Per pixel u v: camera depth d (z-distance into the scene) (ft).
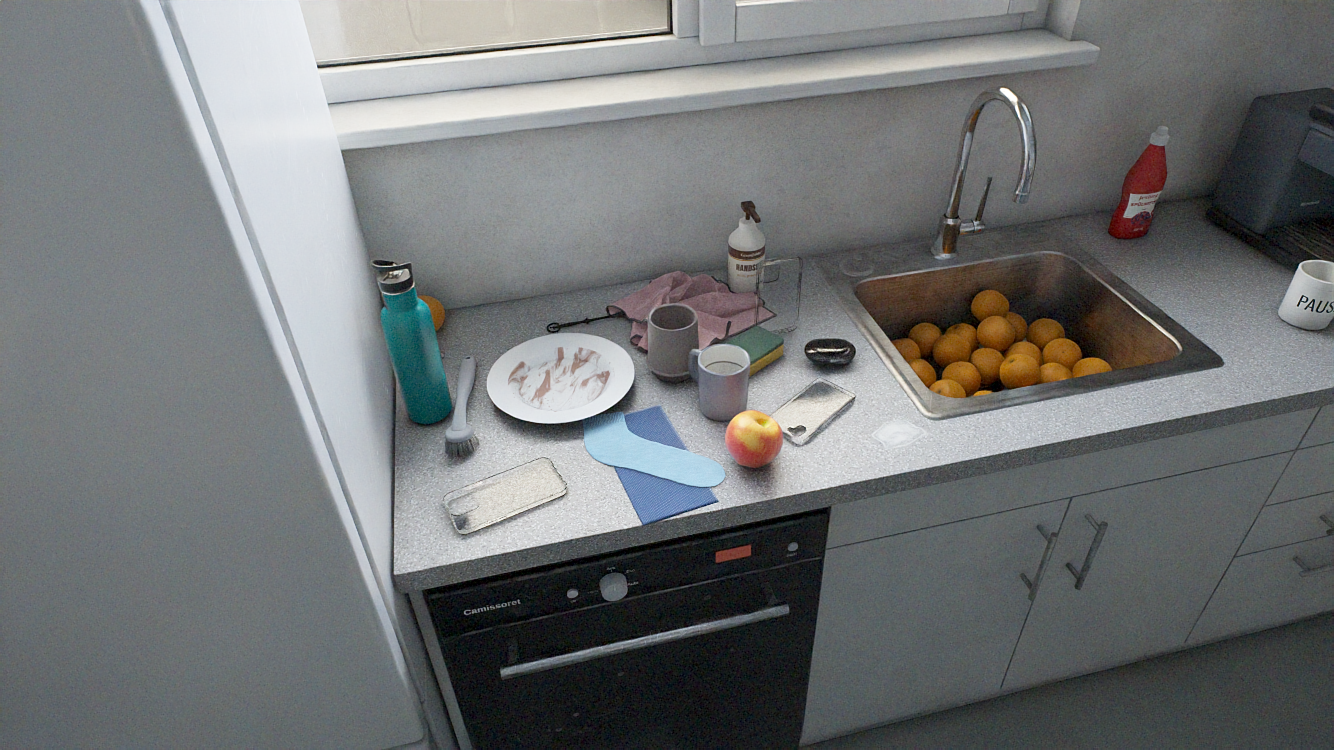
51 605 2.843
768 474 4.049
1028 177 4.604
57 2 1.860
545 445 4.247
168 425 2.544
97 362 2.373
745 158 5.126
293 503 2.832
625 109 4.599
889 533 4.514
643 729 5.008
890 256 5.600
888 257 5.591
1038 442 4.180
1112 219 5.704
